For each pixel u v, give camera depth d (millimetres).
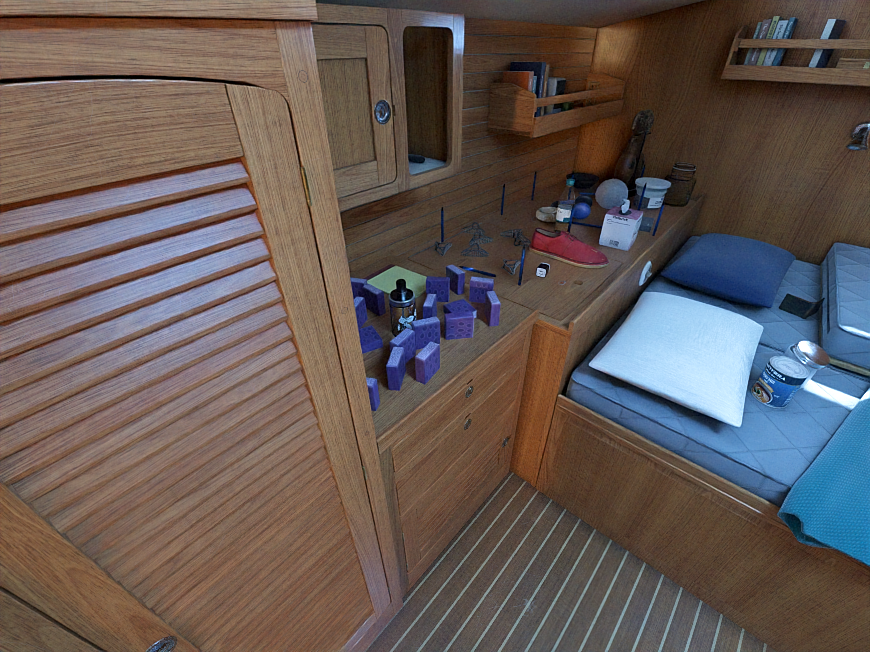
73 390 329
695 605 1151
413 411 780
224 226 379
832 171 1576
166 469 423
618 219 1435
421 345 970
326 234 459
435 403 833
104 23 257
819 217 1667
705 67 1702
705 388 958
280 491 574
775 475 876
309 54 366
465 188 1613
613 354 1086
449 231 1643
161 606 491
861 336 1096
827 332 1198
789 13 1460
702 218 1971
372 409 806
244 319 435
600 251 1366
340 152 766
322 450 619
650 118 1827
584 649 1072
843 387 1093
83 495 367
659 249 1545
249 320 438
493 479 1422
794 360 1022
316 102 389
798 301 1364
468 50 1331
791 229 1750
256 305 431
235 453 490
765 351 1233
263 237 413
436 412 879
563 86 1624
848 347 1127
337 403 590
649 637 1090
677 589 1188
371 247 1349
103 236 308
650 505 1131
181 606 516
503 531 1349
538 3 1239
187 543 483
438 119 1012
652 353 1050
